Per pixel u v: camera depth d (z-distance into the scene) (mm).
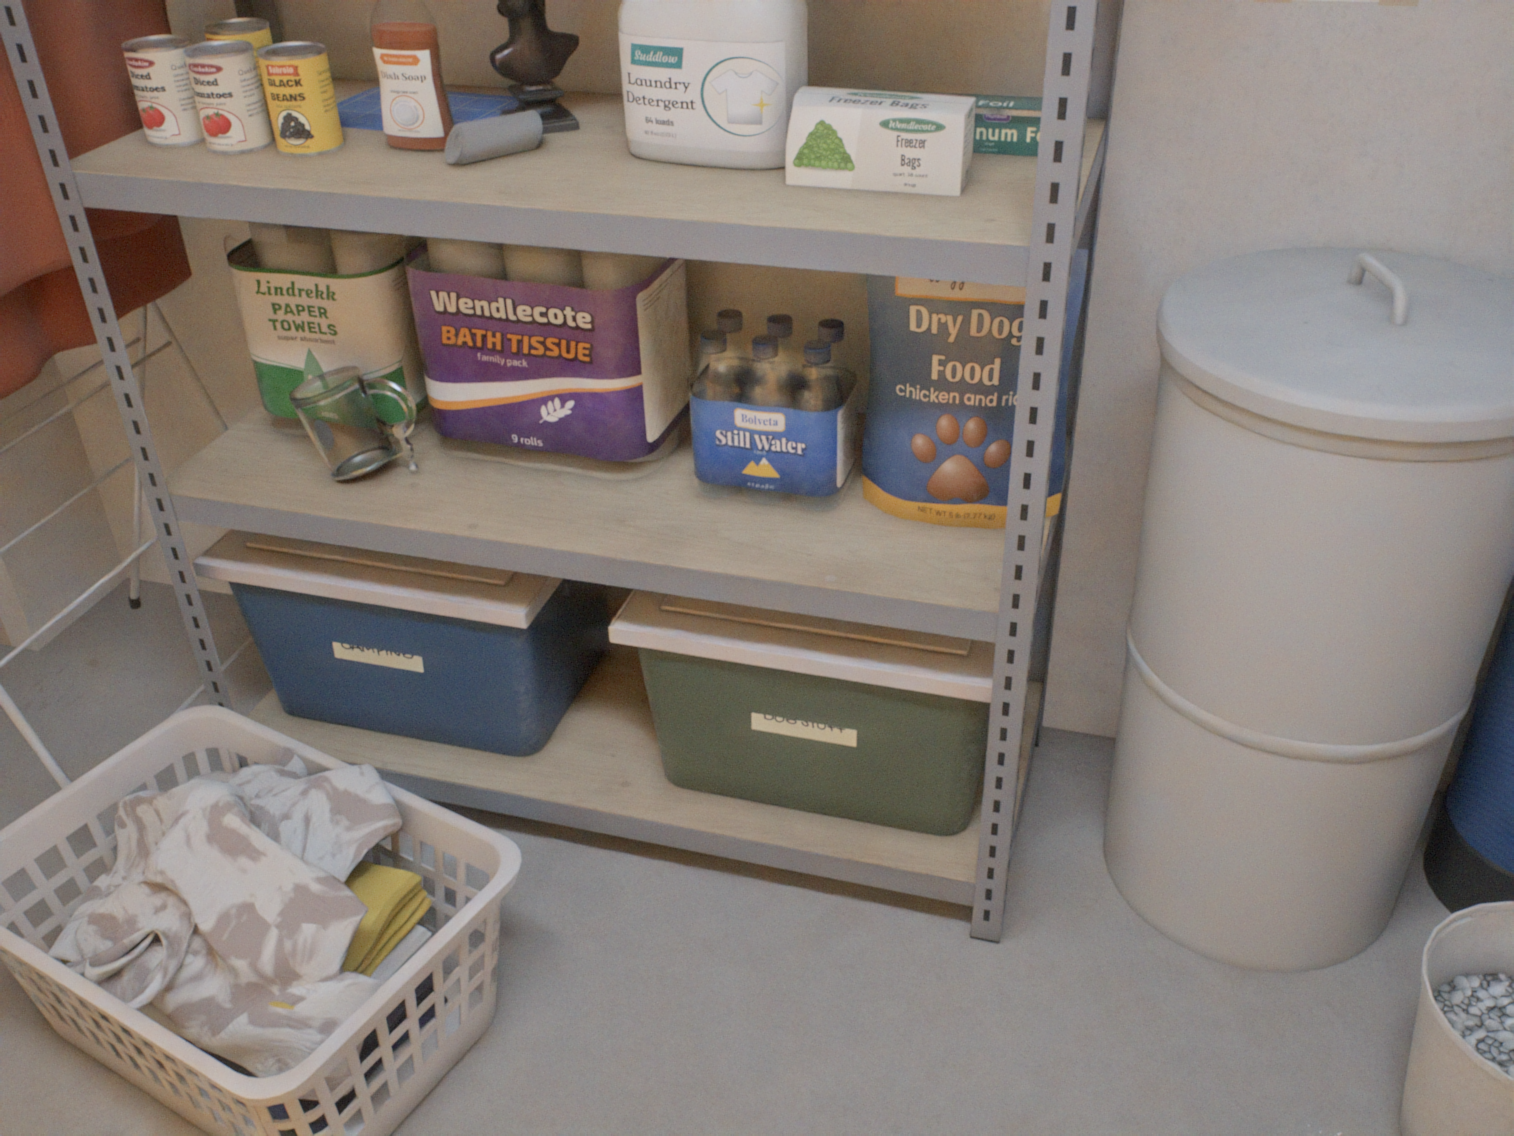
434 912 1903
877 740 1781
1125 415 1878
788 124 1511
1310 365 1385
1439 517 1391
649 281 1707
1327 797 1607
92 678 2368
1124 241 1753
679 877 1946
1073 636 2092
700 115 1514
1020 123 1531
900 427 1658
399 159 1600
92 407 2420
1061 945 1826
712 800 1929
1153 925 1844
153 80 1621
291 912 1536
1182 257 1743
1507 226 1618
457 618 1868
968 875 1798
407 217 1499
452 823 1675
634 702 2115
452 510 1771
